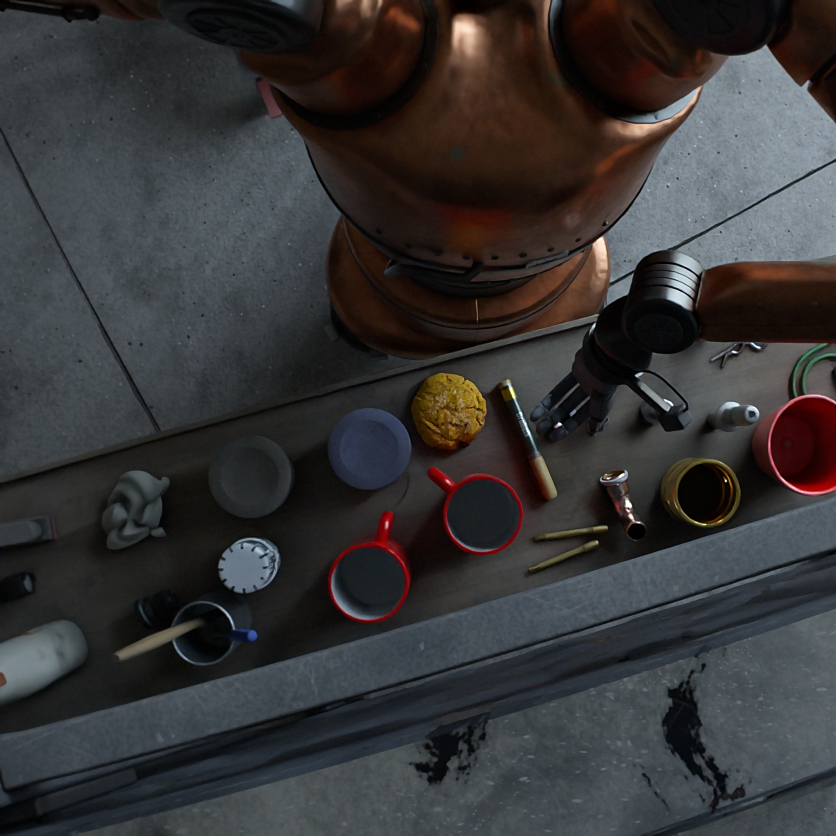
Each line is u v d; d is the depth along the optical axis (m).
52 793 0.527
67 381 1.788
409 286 1.405
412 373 1.043
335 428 0.965
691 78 0.734
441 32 0.756
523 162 0.780
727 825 1.950
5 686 0.836
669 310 0.790
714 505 1.087
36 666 0.863
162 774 0.689
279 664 0.499
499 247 0.877
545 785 0.430
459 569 1.042
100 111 1.815
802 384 1.103
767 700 0.449
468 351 1.044
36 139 1.794
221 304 1.839
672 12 0.676
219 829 0.416
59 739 0.478
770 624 0.473
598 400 0.935
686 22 0.673
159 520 0.977
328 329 1.733
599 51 0.741
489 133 0.773
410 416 1.041
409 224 0.837
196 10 0.584
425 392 1.030
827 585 0.618
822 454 1.080
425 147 0.767
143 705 0.487
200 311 1.833
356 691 0.499
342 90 0.713
